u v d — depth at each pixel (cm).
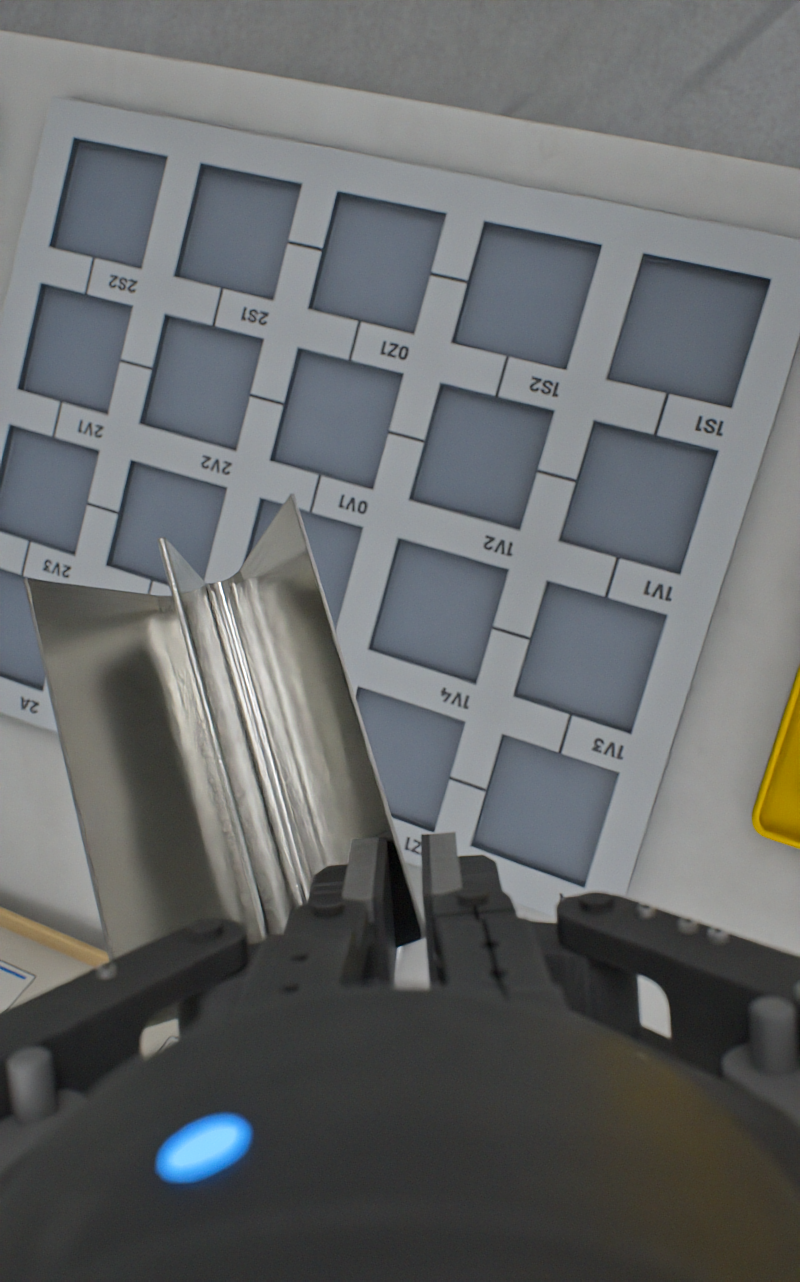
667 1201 6.6
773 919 51.2
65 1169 7.6
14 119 60.7
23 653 61.1
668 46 123.2
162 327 57.3
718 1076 14.6
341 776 22.9
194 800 24.5
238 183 56.2
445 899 17.8
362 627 54.8
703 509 49.9
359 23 133.2
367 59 133.1
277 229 55.8
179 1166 6.7
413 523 53.8
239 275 56.5
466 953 14.4
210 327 57.0
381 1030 8.0
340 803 23.1
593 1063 8.1
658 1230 6.3
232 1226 6.0
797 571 50.2
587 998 16.6
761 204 49.9
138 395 57.7
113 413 58.2
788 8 119.4
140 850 22.7
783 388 48.7
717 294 49.9
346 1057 7.7
